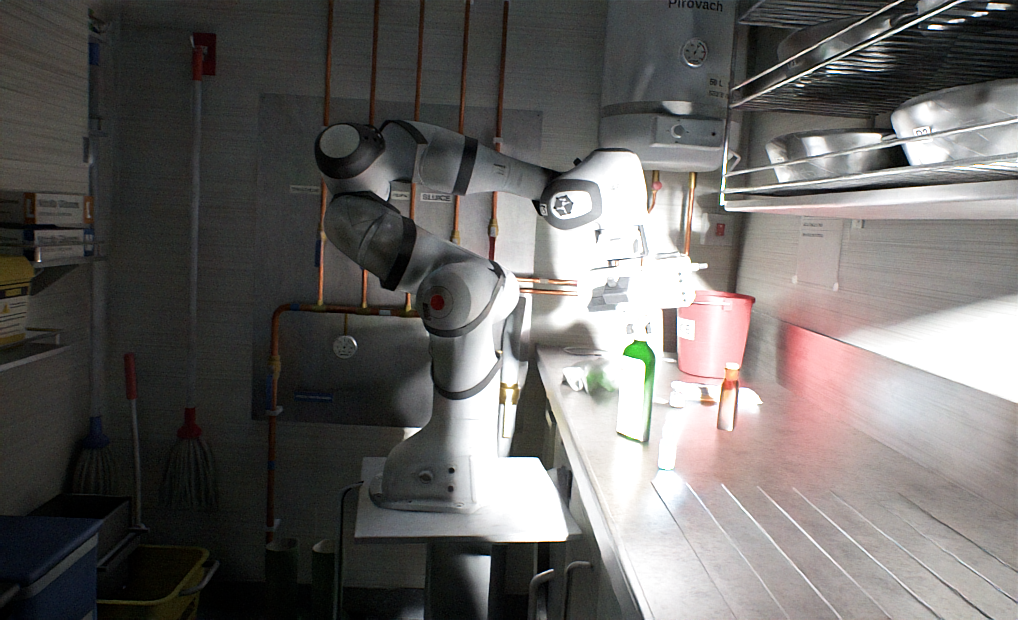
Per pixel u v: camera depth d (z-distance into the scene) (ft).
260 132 6.805
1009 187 2.133
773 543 2.814
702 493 3.317
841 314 5.001
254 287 6.951
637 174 3.816
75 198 5.506
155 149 6.796
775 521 3.039
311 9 6.721
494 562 7.078
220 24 6.703
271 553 6.136
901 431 4.133
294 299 6.978
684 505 3.158
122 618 5.268
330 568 6.176
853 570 2.626
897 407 4.186
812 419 4.808
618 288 3.745
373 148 3.924
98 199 6.232
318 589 6.193
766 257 6.399
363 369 7.073
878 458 4.021
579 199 3.827
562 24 6.822
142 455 7.090
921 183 3.199
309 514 7.216
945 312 3.868
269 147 6.822
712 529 2.918
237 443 7.114
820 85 3.866
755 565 2.600
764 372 6.184
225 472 7.139
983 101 2.426
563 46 6.843
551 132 6.921
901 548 2.843
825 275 5.254
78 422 6.479
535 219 6.987
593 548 3.581
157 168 6.815
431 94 6.842
